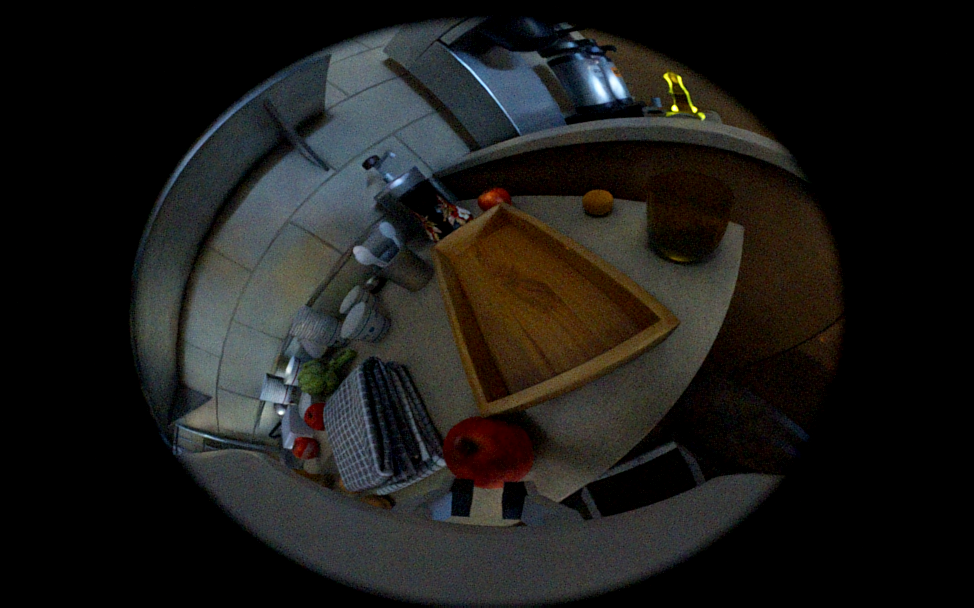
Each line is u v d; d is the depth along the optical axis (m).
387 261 0.354
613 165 0.197
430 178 0.504
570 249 0.167
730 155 0.063
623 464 0.505
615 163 0.191
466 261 0.310
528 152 0.262
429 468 0.149
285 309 0.446
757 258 0.131
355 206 0.434
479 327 0.224
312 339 0.351
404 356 0.283
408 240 0.570
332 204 0.393
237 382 0.385
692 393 0.587
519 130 0.339
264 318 0.409
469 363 0.155
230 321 0.329
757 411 0.334
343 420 0.178
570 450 0.123
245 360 0.396
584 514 0.493
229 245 0.255
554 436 0.136
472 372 0.149
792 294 0.095
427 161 0.463
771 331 0.166
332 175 0.345
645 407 0.113
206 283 0.238
